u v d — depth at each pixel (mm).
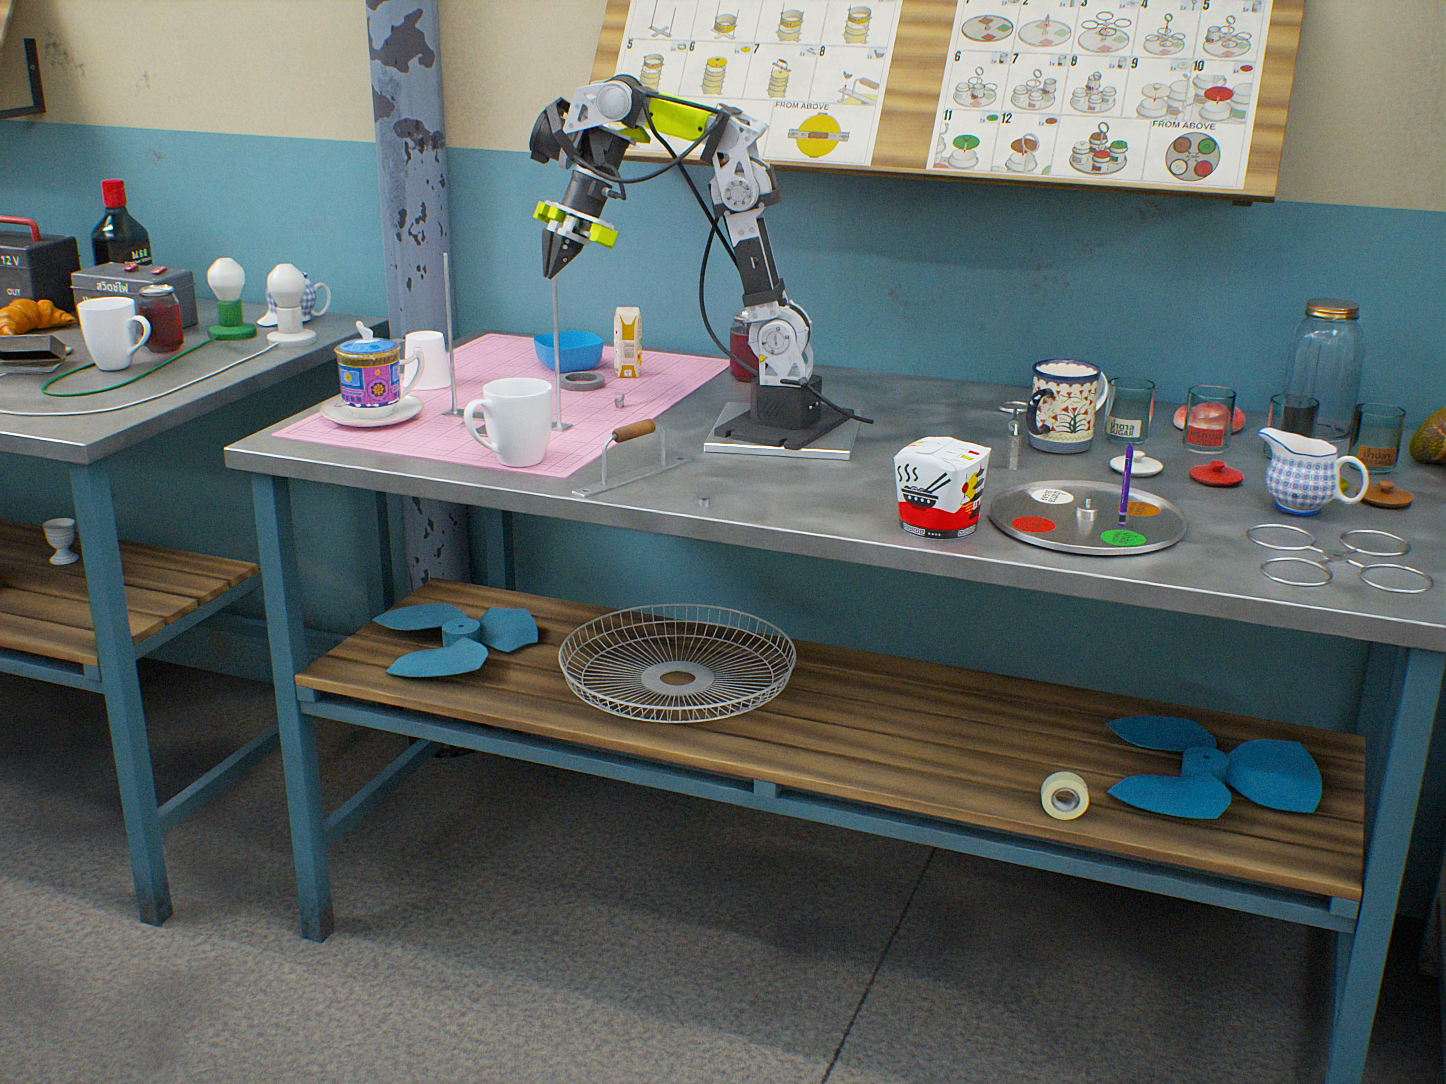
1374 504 1917
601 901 2512
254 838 2676
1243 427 2207
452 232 2688
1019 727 2101
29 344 2426
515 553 2873
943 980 2330
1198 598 1681
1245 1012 2263
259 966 2352
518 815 2749
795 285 2493
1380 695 2297
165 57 2778
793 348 2082
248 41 2705
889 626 2643
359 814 2465
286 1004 2271
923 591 2597
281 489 2145
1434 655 1632
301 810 2321
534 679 2223
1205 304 2271
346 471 2043
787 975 2339
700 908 2495
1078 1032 2222
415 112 2519
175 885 2546
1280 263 2214
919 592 2600
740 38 2298
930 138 2175
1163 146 2069
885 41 2225
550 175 2583
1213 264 2248
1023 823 1881
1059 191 2291
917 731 2088
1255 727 2101
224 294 2612
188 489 3111
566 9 2472
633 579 2798
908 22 2220
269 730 2678
